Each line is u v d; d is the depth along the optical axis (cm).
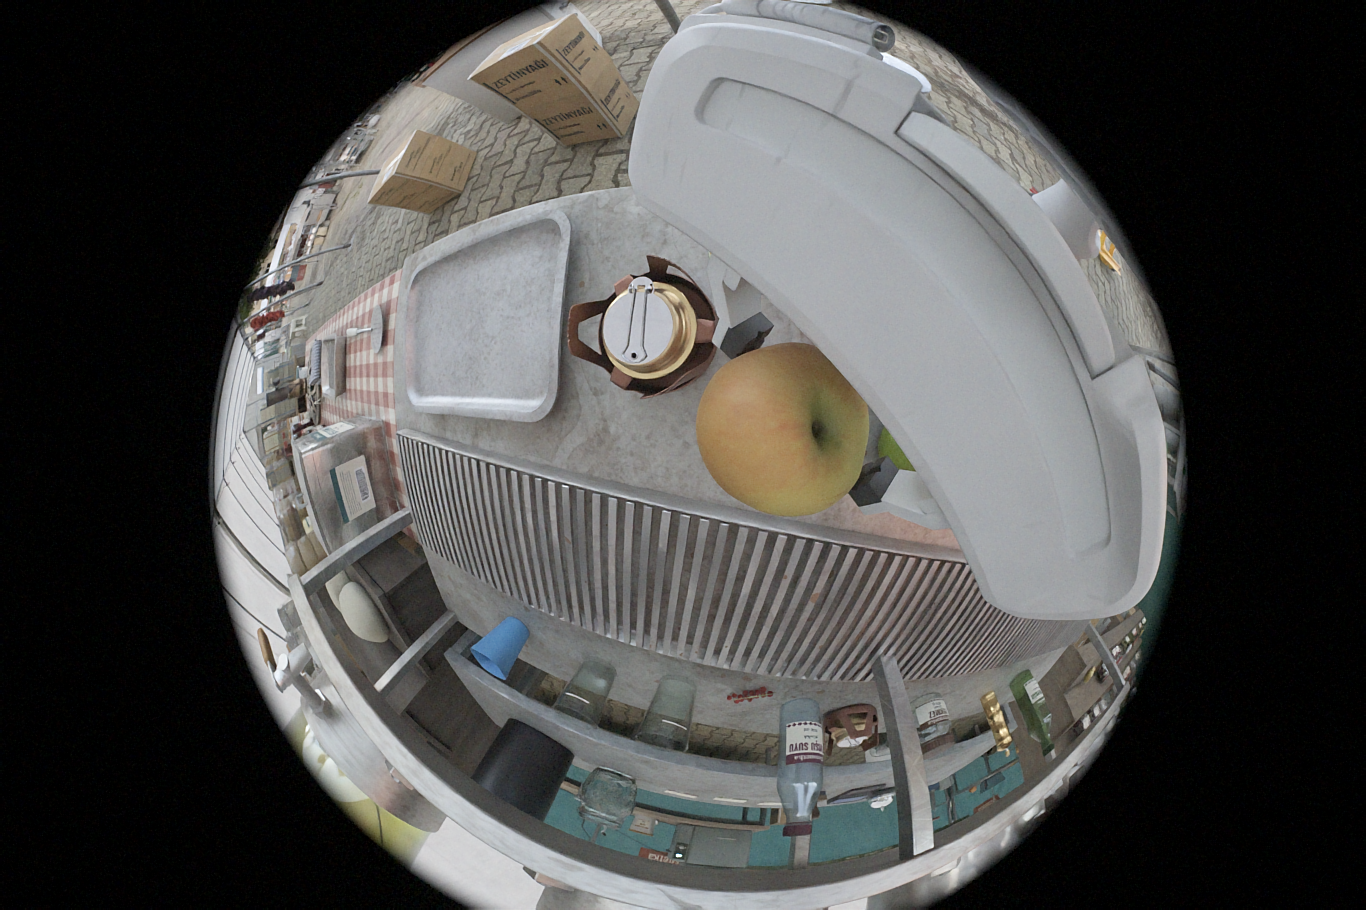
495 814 8.2
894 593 25.0
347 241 93.8
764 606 31.0
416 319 27.0
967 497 5.8
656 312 18.2
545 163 75.6
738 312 10.3
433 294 25.5
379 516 41.9
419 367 29.5
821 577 25.8
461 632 62.3
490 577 35.5
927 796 9.9
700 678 38.1
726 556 29.6
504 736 43.1
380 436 40.7
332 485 28.4
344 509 31.7
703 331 20.1
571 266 22.9
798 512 10.3
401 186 45.7
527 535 34.1
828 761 188.3
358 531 35.5
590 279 23.1
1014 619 23.3
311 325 148.6
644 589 29.8
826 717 37.3
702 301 22.4
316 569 16.4
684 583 31.7
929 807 8.6
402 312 27.4
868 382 6.6
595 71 29.9
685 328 19.6
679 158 5.2
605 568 33.1
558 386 25.4
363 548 26.6
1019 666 29.2
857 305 5.4
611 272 22.7
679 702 41.8
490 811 8.2
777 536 25.2
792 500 9.5
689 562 30.6
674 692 40.8
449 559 37.2
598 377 26.2
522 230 21.0
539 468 29.1
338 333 37.8
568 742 45.8
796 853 16.8
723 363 24.0
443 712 47.7
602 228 21.2
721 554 26.7
